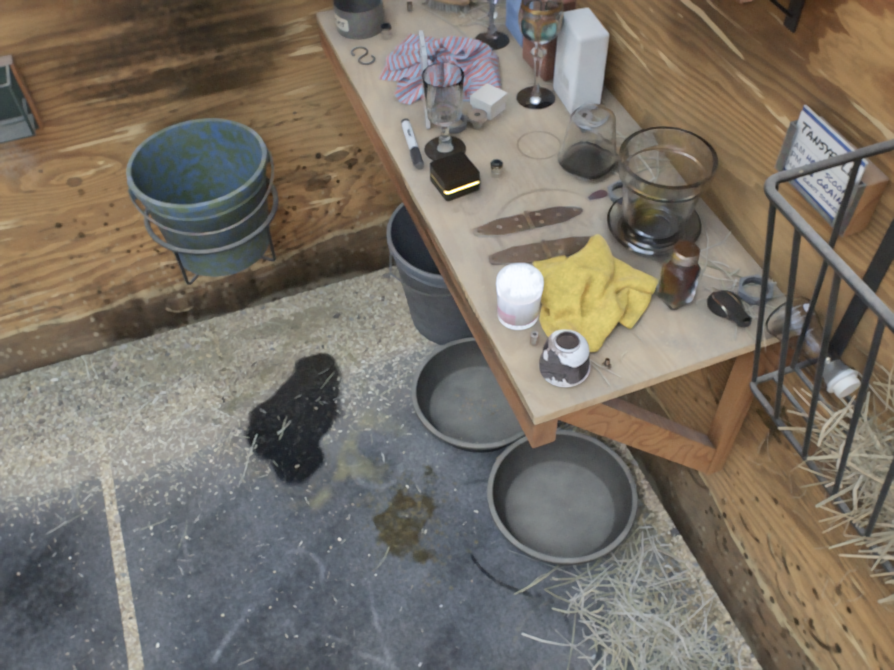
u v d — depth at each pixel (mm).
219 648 1891
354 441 2219
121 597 1971
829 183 1119
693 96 1437
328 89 2071
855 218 1116
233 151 2004
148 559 2027
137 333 2424
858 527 1108
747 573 1766
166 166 1981
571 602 1935
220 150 2010
